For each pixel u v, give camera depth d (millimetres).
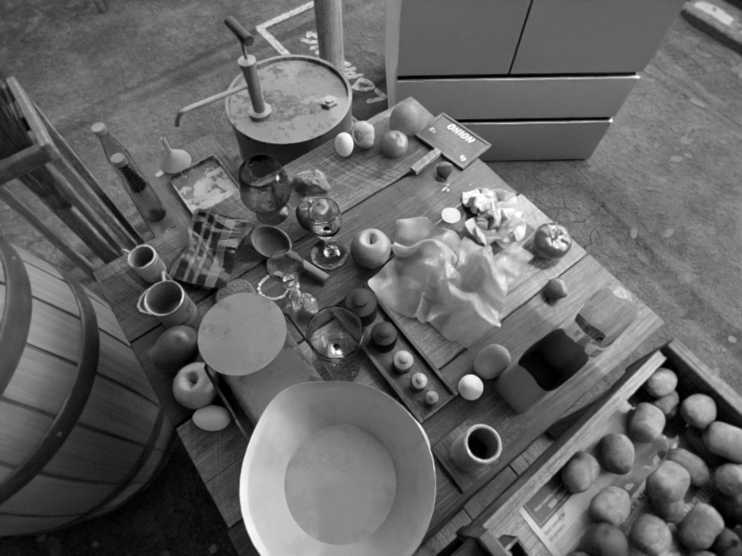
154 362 791
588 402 1130
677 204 1990
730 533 736
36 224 1050
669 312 1756
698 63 2413
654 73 2379
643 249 1887
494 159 2084
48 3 2736
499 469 751
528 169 2089
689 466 792
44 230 1074
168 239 967
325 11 1311
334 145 1082
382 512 603
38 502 976
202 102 1093
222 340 720
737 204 1987
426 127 1092
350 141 1020
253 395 738
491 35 1539
